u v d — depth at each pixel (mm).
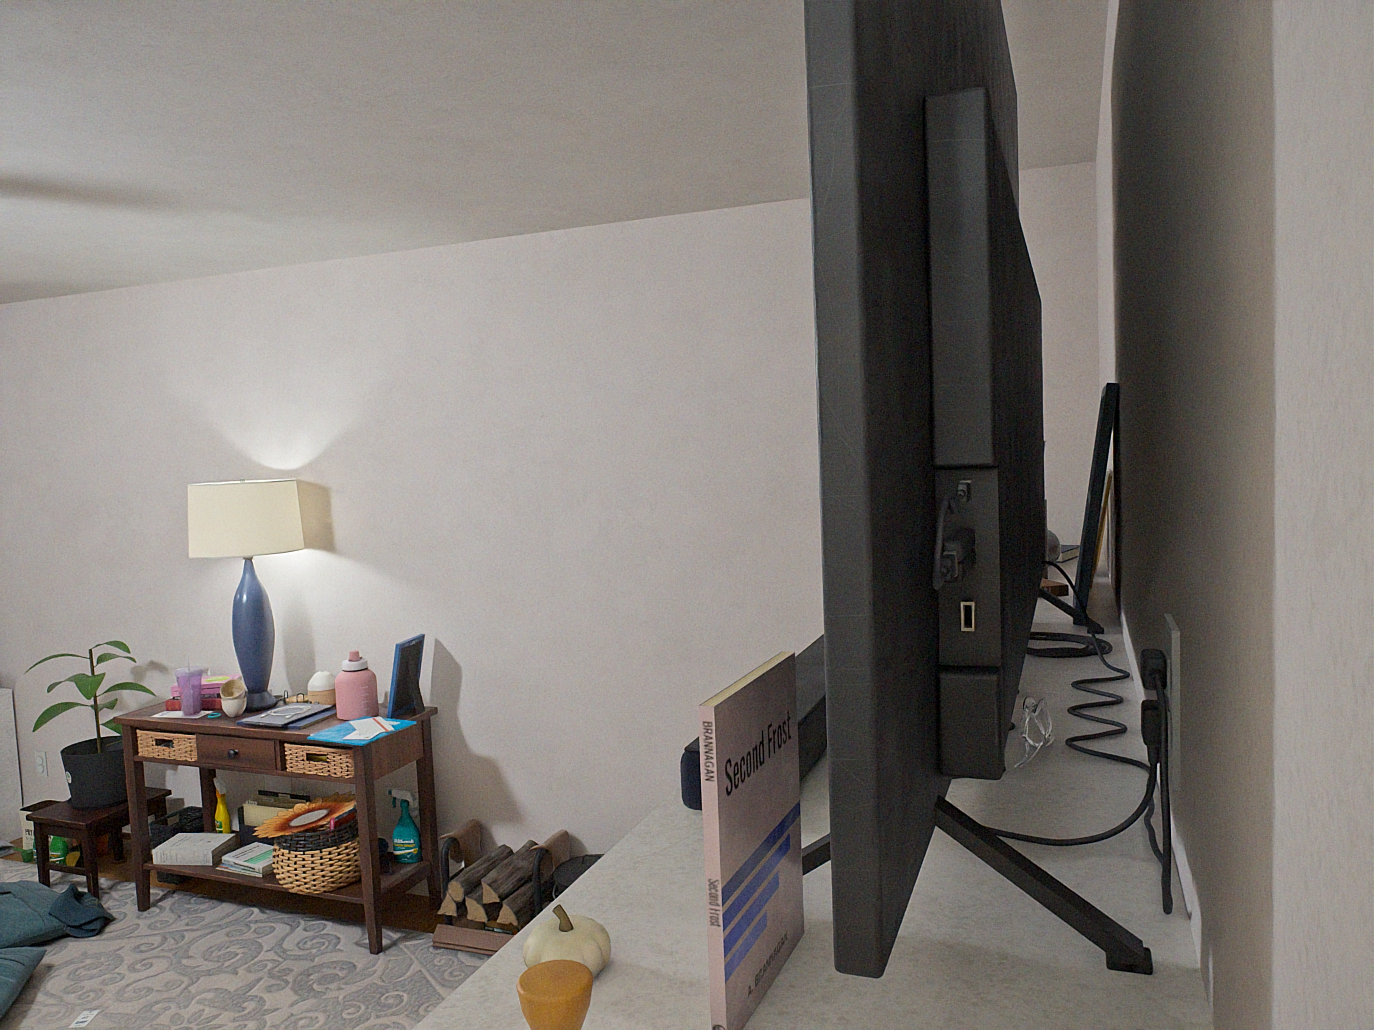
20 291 4161
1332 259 276
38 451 4446
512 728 3668
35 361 4407
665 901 720
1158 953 620
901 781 517
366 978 3251
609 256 3376
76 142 2289
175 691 3779
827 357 448
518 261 3502
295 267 3851
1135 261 1136
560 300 3455
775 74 2053
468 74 1983
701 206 3179
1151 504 949
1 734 4564
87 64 1848
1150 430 949
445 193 2888
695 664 3385
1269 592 373
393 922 3657
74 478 4378
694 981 611
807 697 1032
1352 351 257
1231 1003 476
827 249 445
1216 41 485
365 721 3480
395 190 2831
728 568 3314
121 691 4381
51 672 4533
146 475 4221
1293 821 335
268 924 3656
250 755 3535
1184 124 627
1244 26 407
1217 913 523
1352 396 258
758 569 3277
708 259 3252
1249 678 419
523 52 1885
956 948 637
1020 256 945
